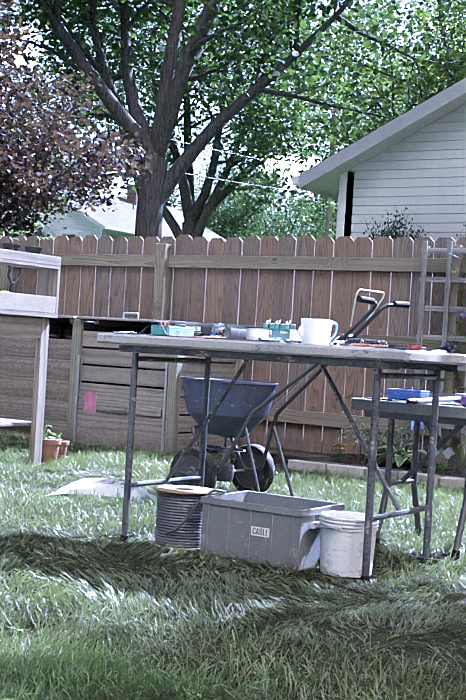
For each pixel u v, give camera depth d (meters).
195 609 3.225
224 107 43.776
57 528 4.468
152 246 9.075
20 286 9.773
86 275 9.410
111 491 5.353
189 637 2.999
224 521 4.131
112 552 4.085
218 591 3.490
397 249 7.996
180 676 2.638
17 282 9.791
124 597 3.246
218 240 8.759
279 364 8.456
